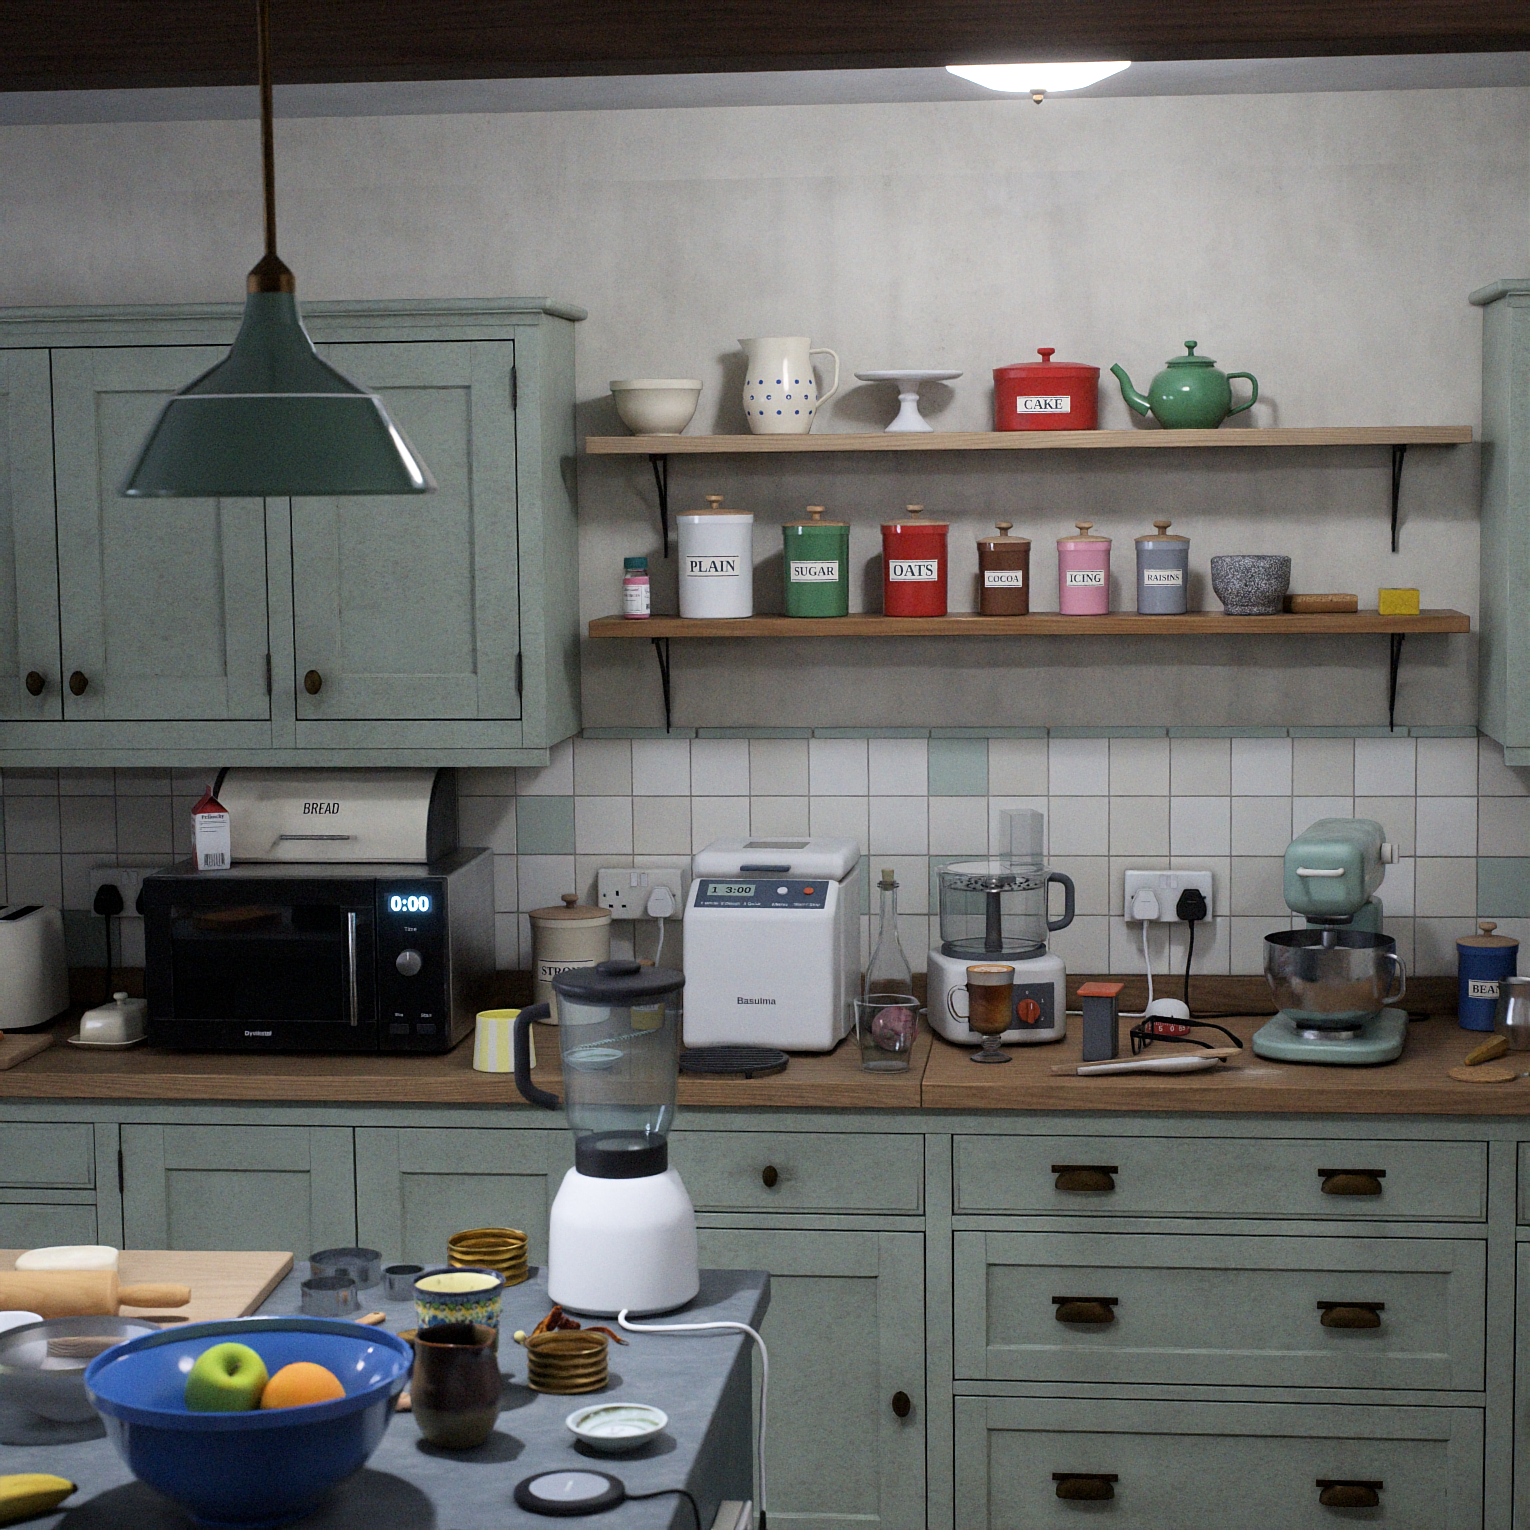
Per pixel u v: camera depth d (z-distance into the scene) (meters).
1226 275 4.857
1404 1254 4.392
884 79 4.594
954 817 4.984
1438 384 4.837
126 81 3.485
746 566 4.828
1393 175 4.812
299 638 4.748
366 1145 4.551
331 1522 2.581
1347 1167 4.388
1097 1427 4.469
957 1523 4.508
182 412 2.757
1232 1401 4.450
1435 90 4.791
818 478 4.964
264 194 2.819
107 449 4.760
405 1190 4.560
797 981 4.606
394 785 4.822
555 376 4.800
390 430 2.804
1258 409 4.872
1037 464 4.920
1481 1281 4.383
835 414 4.950
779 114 4.910
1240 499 4.889
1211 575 4.906
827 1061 4.582
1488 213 4.802
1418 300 4.827
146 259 5.052
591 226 4.964
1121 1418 4.464
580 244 4.969
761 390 4.814
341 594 4.741
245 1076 4.530
